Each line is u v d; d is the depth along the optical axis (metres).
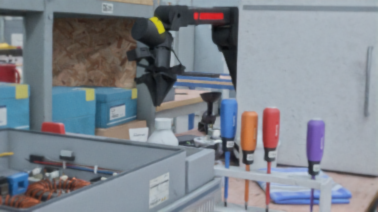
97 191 0.709
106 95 1.672
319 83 1.448
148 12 1.811
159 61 1.519
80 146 1.017
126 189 0.772
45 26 1.379
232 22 1.716
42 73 1.392
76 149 1.021
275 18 1.482
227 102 1.092
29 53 1.404
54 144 1.041
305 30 1.451
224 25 1.738
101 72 1.980
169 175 0.886
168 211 0.860
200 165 0.984
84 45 2.001
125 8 1.691
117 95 1.735
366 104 1.367
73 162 1.026
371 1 1.374
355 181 1.383
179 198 0.925
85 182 0.796
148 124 1.881
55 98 1.469
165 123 1.147
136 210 0.800
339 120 1.434
